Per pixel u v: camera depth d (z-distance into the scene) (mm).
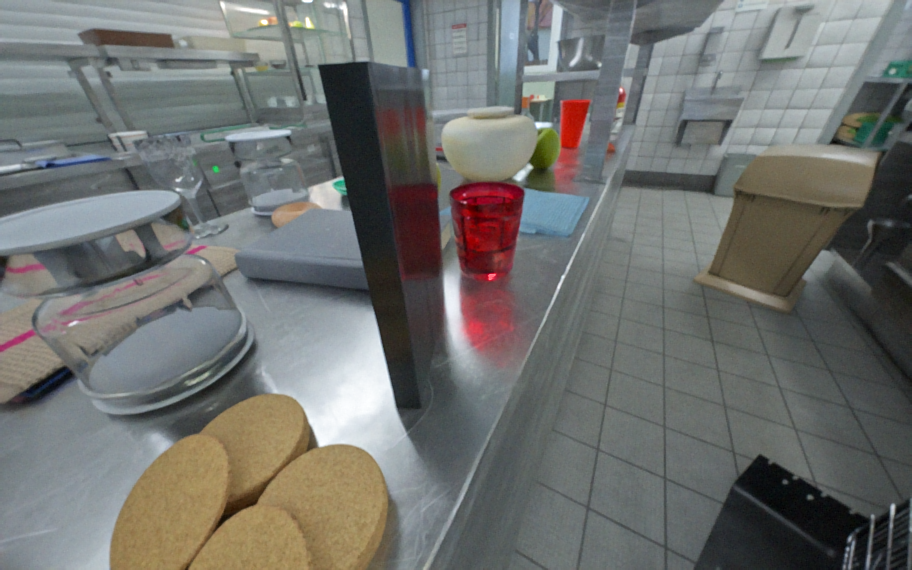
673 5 791
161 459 185
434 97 4324
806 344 1443
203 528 156
